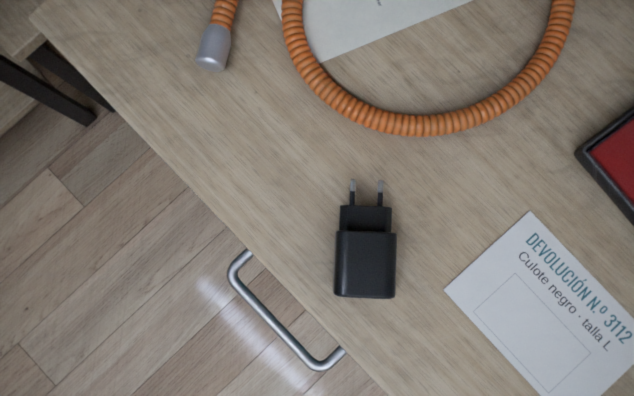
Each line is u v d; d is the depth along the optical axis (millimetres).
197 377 1234
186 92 382
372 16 387
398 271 367
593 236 368
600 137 359
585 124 377
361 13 387
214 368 1236
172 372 1236
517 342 359
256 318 1248
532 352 359
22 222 1277
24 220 1278
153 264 1264
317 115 379
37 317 1252
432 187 373
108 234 1272
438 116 364
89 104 1309
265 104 380
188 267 1262
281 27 387
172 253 1266
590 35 384
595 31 384
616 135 361
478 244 368
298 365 1235
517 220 370
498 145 376
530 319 361
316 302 365
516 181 373
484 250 368
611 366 357
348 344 361
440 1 388
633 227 369
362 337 362
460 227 370
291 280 367
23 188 1288
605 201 371
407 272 366
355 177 374
